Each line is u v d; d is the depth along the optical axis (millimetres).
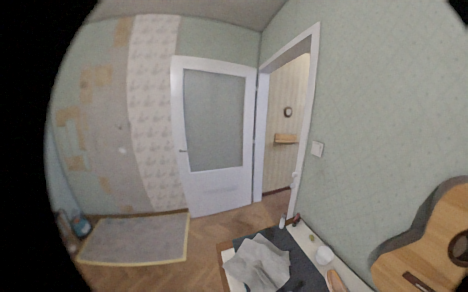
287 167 2162
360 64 383
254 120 1589
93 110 589
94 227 616
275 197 2067
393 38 246
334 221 550
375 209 374
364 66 371
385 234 325
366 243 387
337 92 502
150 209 1191
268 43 1090
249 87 1294
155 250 821
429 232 148
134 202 1057
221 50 1118
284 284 359
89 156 644
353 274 374
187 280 677
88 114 559
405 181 287
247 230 1363
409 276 149
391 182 329
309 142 699
